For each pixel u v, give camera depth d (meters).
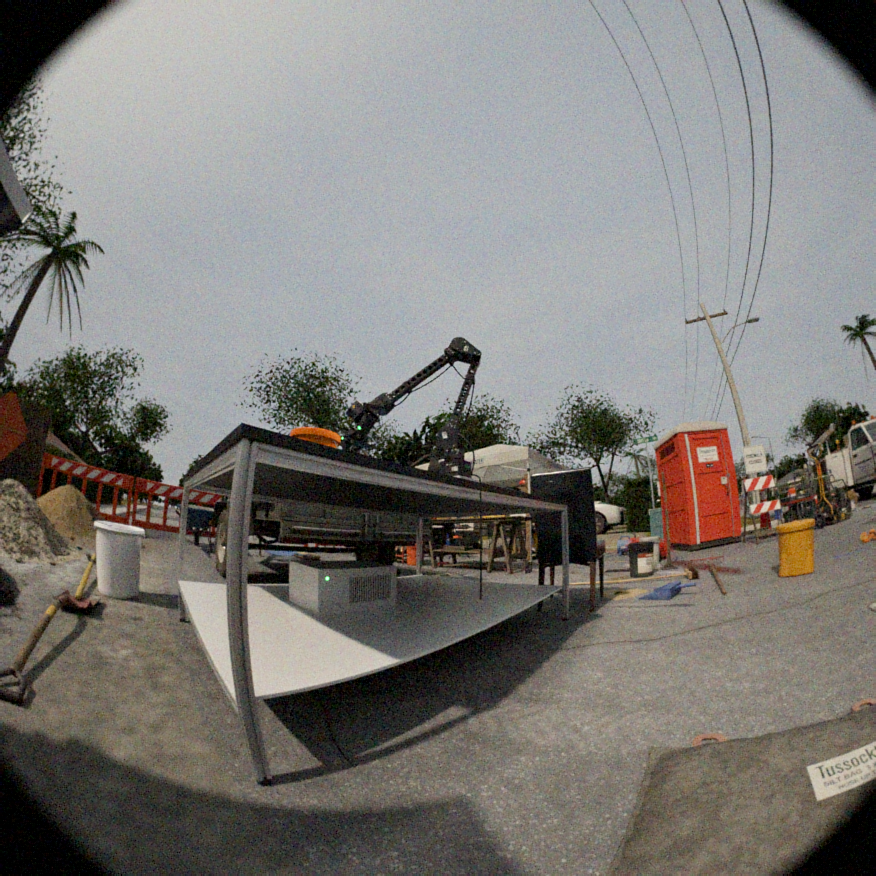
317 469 0.620
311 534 2.129
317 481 0.981
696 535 3.920
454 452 1.096
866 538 0.911
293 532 2.018
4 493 0.630
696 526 3.949
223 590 1.151
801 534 1.204
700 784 0.186
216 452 0.628
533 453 6.152
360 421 1.162
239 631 0.416
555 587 1.725
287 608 1.091
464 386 1.197
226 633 0.678
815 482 5.576
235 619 0.413
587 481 1.970
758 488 3.256
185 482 1.218
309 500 1.719
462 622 1.101
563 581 1.738
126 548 1.087
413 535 2.948
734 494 3.844
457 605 1.392
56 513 1.627
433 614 1.221
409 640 0.882
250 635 0.716
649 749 0.394
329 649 0.737
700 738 0.351
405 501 1.542
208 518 3.747
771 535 3.251
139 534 1.213
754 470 3.388
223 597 1.039
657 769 0.309
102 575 0.928
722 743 0.266
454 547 4.790
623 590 2.169
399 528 3.048
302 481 0.995
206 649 0.554
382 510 2.283
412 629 1.001
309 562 1.287
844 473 3.757
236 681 0.372
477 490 1.084
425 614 1.218
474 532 8.474
